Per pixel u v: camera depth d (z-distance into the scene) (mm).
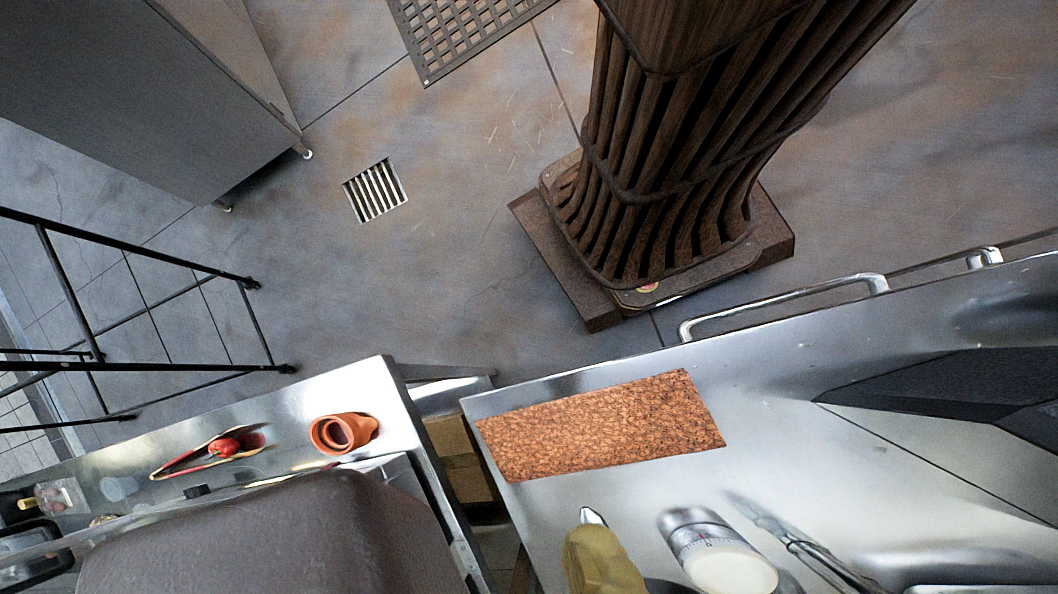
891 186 820
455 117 1110
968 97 754
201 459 615
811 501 308
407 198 1217
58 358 2172
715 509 336
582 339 1118
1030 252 769
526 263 1128
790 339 290
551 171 885
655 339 1049
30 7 713
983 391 192
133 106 952
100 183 1722
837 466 297
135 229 1706
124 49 822
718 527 330
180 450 630
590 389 352
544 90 1014
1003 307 246
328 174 1299
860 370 279
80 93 889
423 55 1101
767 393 303
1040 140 734
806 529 314
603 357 1108
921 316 261
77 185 1782
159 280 1722
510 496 406
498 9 1011
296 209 1376
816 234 881
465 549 460
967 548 279
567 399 351
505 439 383
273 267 1472
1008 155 752
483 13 1026
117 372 1995
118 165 1117
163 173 1190
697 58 282
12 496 867
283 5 1225
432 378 606
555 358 1159
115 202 1714
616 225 727
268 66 1143
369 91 1185
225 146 1147
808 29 336
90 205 1780
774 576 281
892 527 293
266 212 1427
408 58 1122
